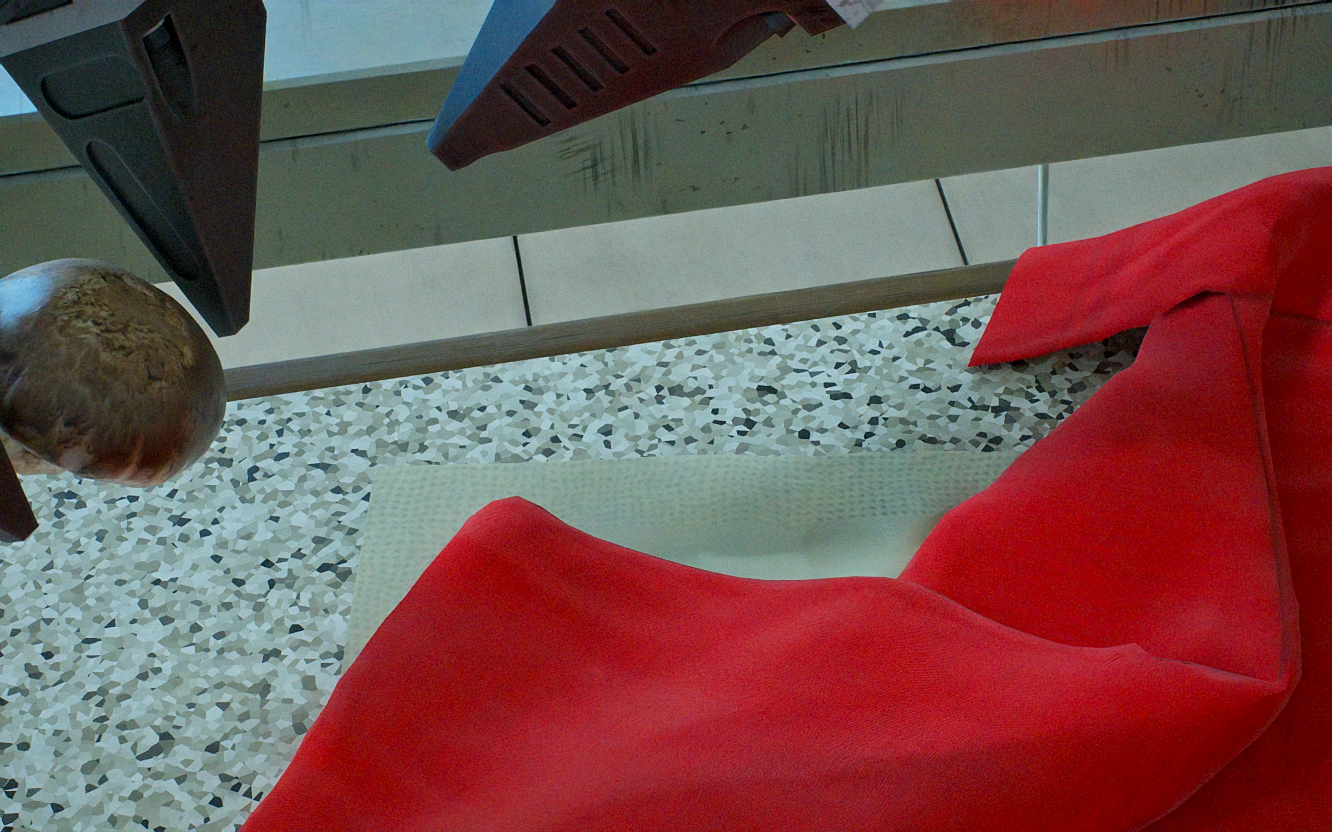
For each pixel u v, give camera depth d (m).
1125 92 0.736
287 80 0.701
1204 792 0.521
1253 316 0.593
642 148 0.727
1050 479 0.565
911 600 0.543
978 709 0.521
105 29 0.507
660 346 0.627
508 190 0.730
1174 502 0.561
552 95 0.465
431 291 2.113
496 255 2.139
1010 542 0.556
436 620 0.554
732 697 0.528
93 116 0.525
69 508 0.601
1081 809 0.505
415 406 0.618
